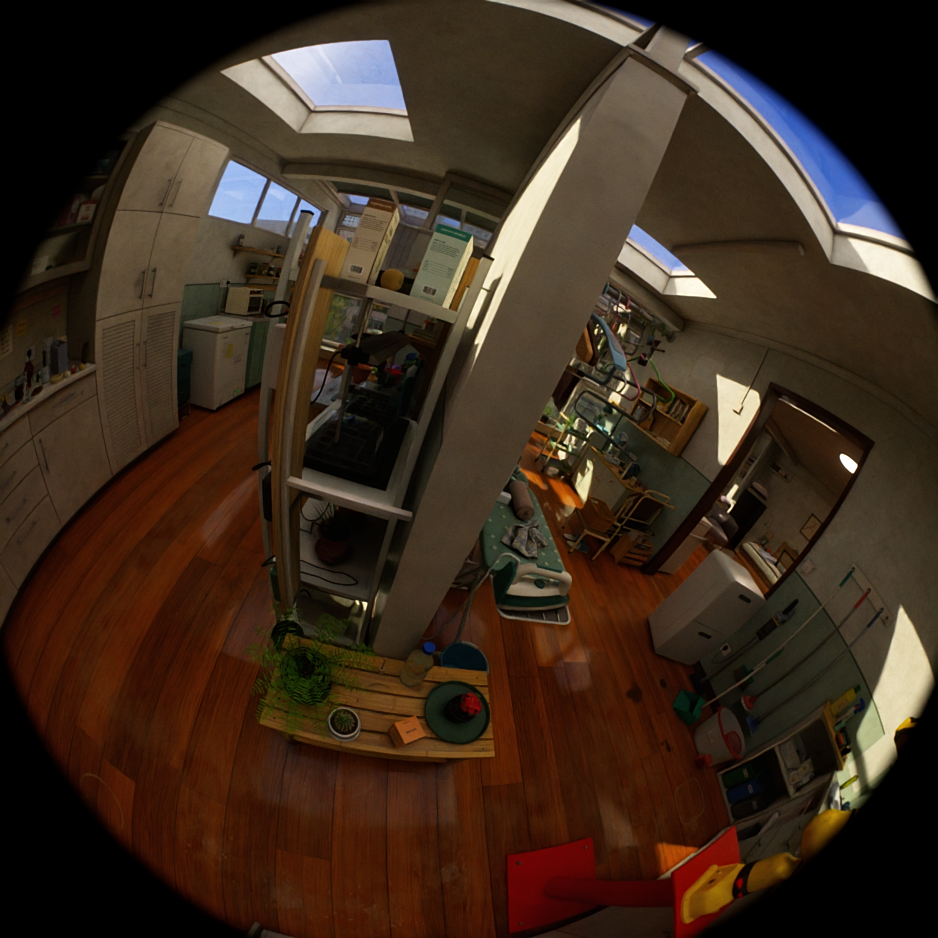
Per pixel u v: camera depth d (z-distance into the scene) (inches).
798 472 164.28
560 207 10.60
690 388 105.98
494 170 58.23
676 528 100.38
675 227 47.45
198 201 28.06
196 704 24.94
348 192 106.46
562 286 13.18
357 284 17.53
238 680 32.43
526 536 39.19
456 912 11.81
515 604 30.59
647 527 114.47
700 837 21.20
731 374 84.43
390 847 20.66
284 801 20.76
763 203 18.17
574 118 11.83
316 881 11.16
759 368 71.02
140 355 38.41
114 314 23.98
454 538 22.36
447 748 25.88
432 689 31.06
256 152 40.21
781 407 109.01
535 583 31.55
